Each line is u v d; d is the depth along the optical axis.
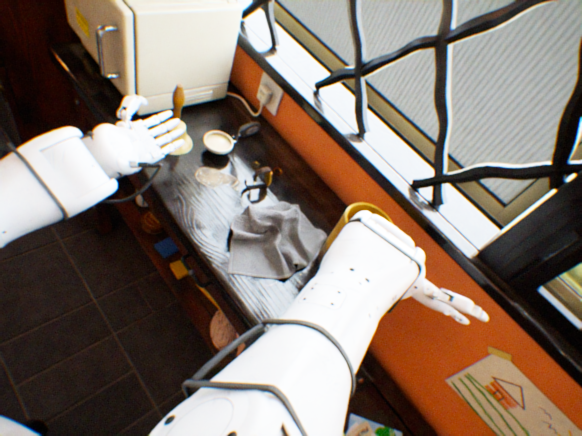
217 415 0.220
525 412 0.803
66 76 0.952
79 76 0.937
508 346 0.775
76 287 1.404
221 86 0.997
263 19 1.039
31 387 1.188
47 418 1.155
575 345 0.653
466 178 0.702
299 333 0.288
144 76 0.828
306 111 0.882
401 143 0.883
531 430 0.810
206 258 0.744
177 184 0.830
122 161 0.541
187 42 0.833
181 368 1.347
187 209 0.799
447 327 0.873
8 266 1.378
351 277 0.365
